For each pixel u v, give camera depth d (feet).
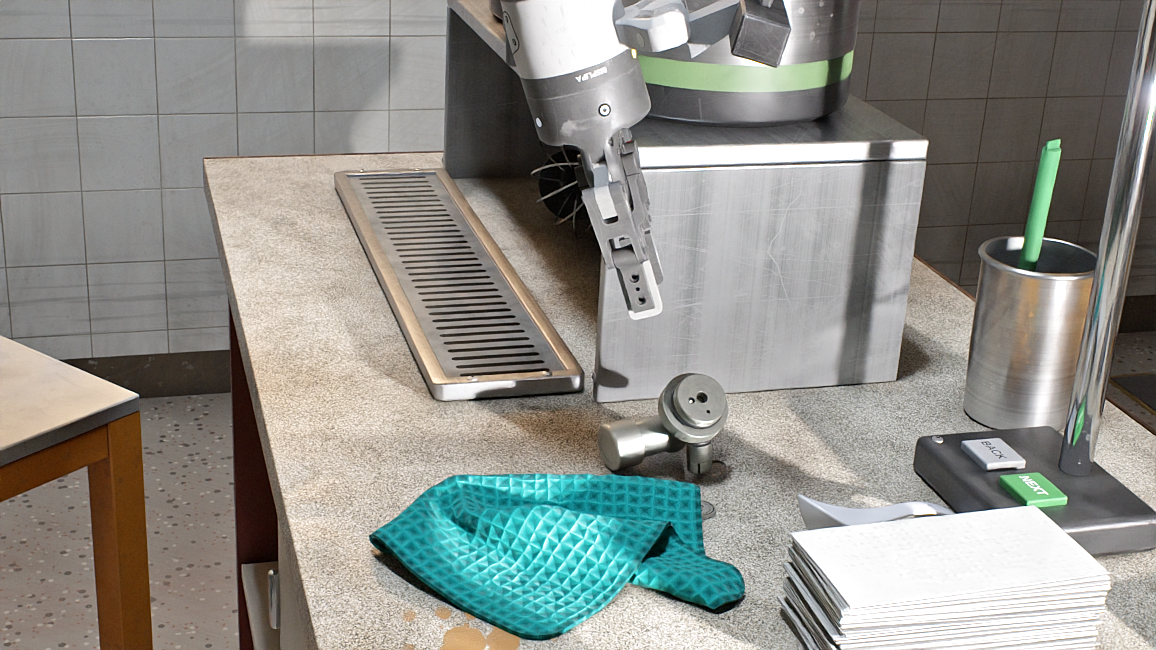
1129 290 13.018
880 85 11.686
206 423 10.719
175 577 8.930
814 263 3.993
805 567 2.996
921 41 11.644
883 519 3.402
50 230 10.408
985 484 3.485
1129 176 3.288
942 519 3.134
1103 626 3.150
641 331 3.929
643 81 3.324
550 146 5.682
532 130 5.641
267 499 6.196
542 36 3.196
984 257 3.865
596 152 3.275
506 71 5.533
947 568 2.960
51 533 9.296
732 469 3.687
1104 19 11.999
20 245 10.391
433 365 4.008
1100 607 2.972
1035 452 3.646
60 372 4.746
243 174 5.549
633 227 3.250
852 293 4.057
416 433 3.769
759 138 3.873
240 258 4.784
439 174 5.496
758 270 3.956
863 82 11.639
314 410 3.853
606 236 3.262
